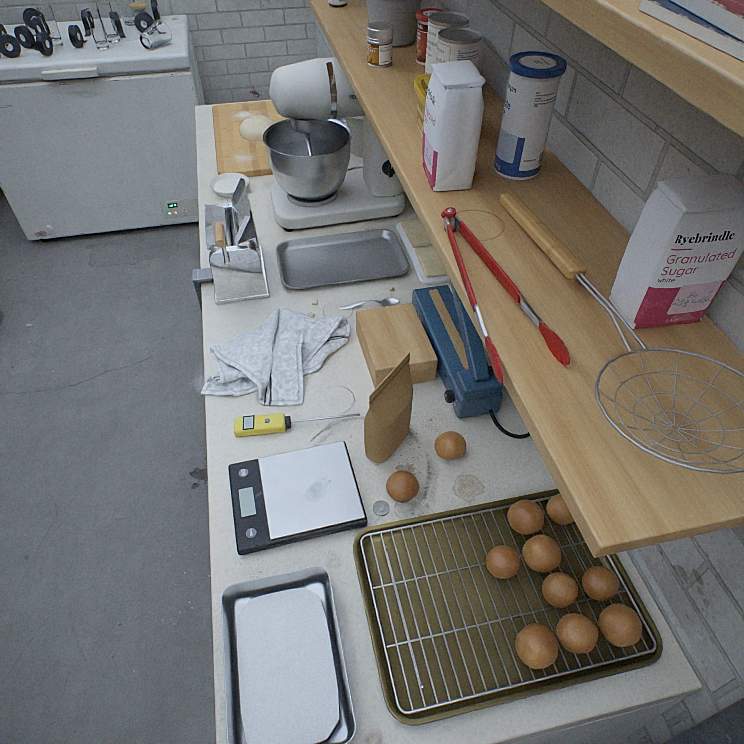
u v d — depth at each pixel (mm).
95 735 1477
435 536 860
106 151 2692
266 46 3117
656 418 533
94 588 1737
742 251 552
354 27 1311
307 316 1175
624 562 855
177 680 1564
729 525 472
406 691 734
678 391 556
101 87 2497
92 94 2509
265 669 738
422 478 954
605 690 738
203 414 2199
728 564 665
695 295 582
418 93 885
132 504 1933
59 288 2722
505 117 792
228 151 1709
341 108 1298
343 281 1287
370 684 742
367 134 1398
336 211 1439
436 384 1098
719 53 281
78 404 2232
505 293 658
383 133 940
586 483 485
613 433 521
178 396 2261
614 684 742
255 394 1080
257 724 700
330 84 1256
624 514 465
